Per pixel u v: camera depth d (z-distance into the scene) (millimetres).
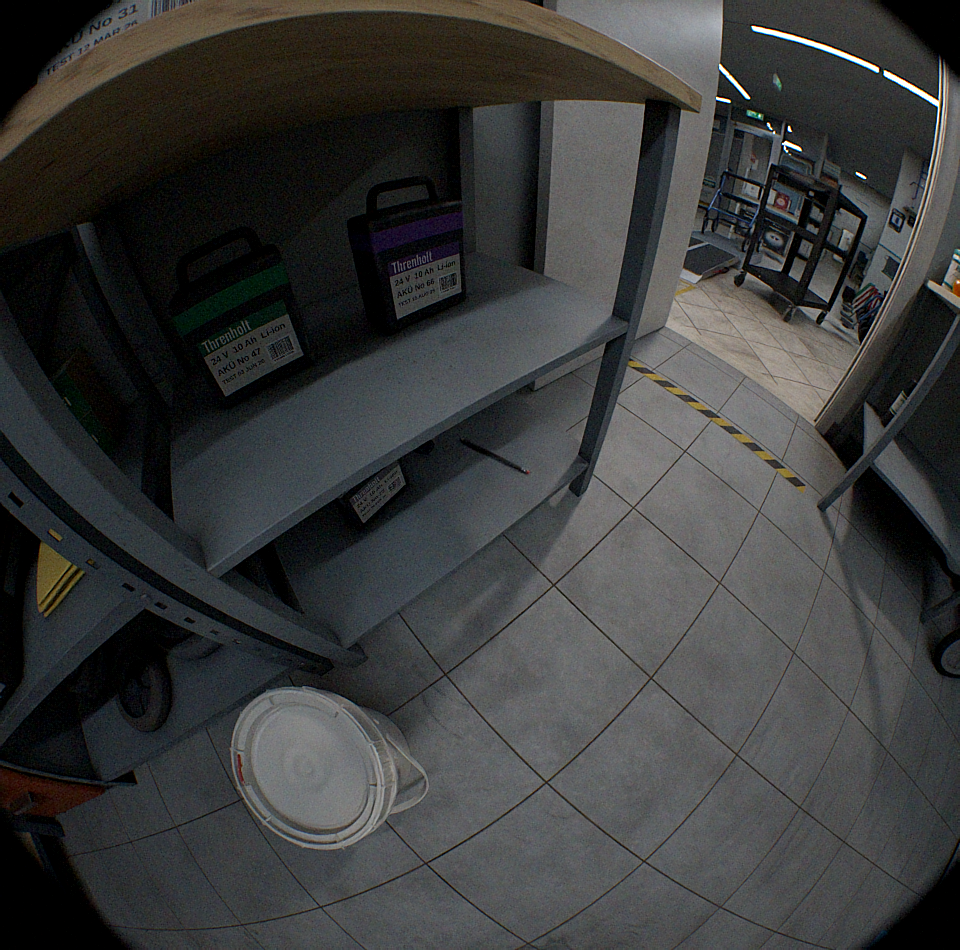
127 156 83
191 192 279
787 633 607
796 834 266
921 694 345
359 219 339
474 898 302
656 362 1261
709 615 665
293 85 132
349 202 487
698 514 834
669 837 362
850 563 694
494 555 778
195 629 286
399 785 409
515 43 119
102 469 135
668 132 252
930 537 641
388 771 333
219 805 345
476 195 640
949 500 498
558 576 745
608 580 735
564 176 611
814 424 1078
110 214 176
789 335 1594
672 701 556
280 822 245
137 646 409
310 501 290
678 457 956
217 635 319
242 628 361
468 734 538
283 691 368
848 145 1738
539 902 293
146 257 288
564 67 168
